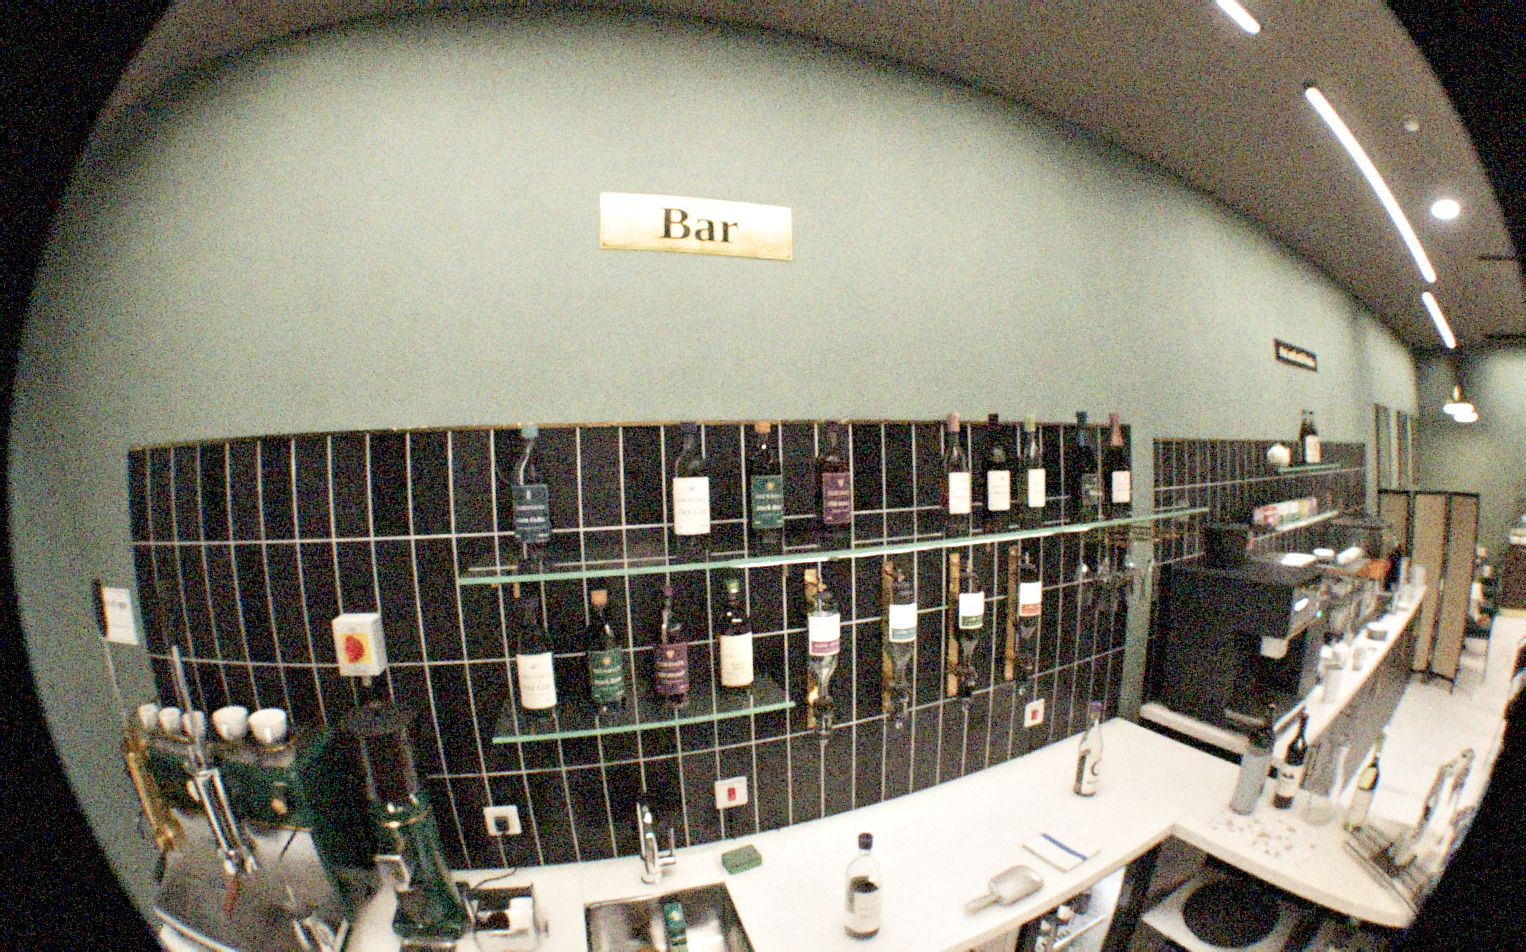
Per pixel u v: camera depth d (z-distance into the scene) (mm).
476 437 1197
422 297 1148
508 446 1222
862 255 1518
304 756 862
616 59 1273
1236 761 1524
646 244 1318
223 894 648
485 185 1183
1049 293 1758
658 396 1341
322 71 993
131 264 811
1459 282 2007
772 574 1439
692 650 1372
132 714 680
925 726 1610
